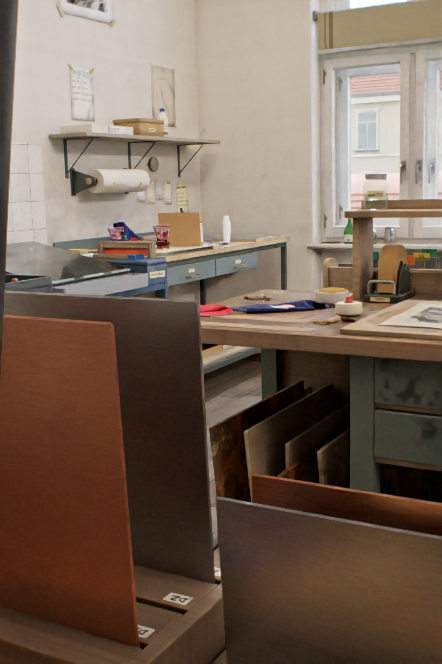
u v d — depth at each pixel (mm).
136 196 5360
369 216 2498
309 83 5499
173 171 5718
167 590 772
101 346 629
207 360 4947
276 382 2841
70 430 663
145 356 767
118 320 773
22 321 663
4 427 699
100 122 4991
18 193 4411
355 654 647
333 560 636
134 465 801
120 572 670
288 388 2647
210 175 5978
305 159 5603
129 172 4969
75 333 639
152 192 5510
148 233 5426
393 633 625
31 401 677
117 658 662
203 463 760
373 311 2327
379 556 615
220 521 680
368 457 2023
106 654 668
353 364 2002
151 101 5437
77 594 699
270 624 680
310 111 5529
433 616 605
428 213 2410
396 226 5524
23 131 4429
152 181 5506
